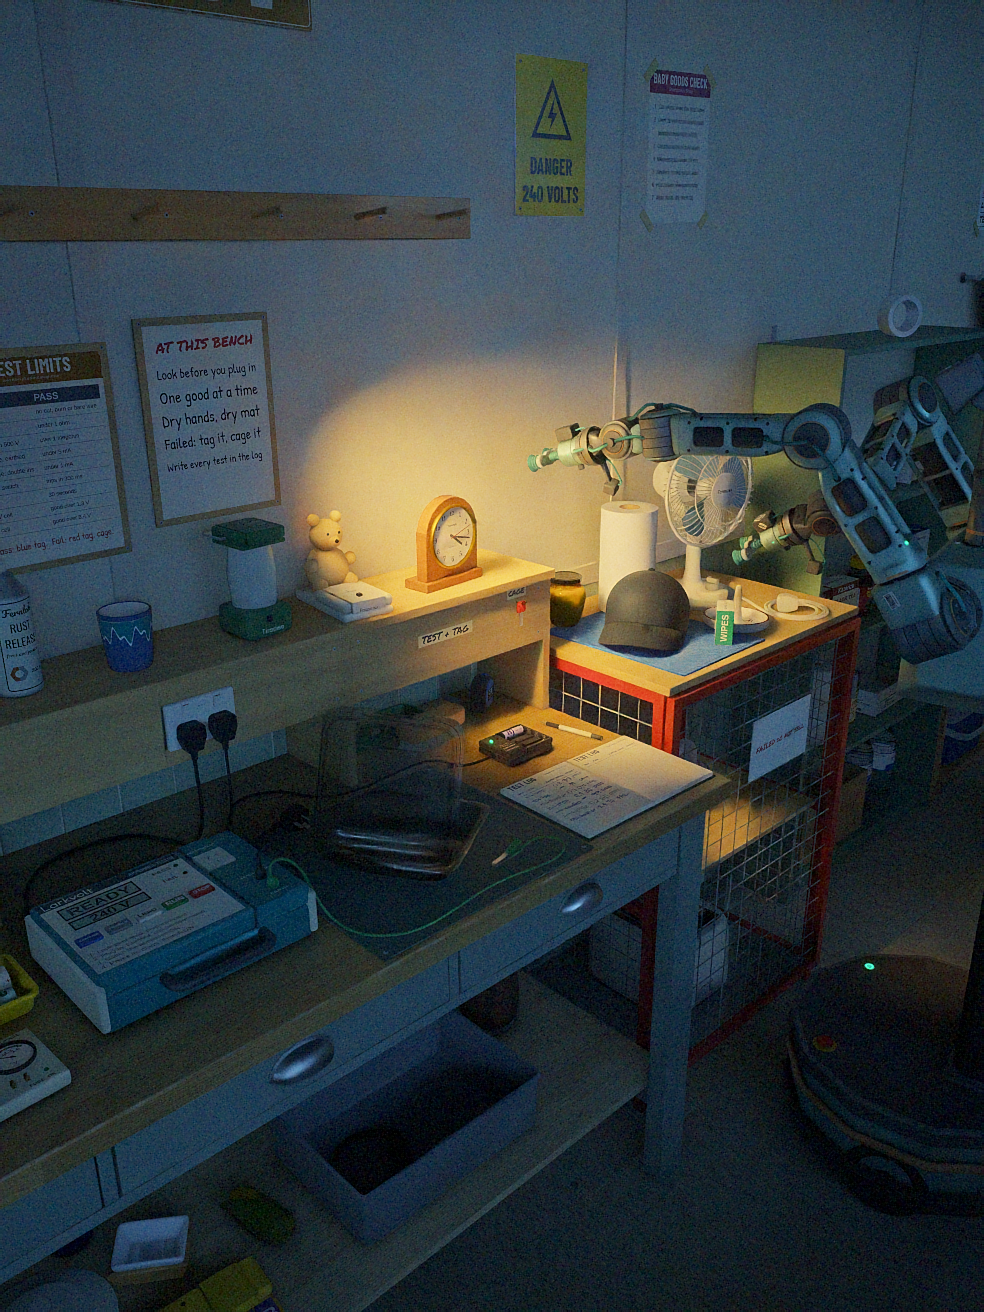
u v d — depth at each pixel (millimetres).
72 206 1531
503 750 2003
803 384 2707
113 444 1671
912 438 2000
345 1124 2067
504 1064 2103
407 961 1476
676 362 2570
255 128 1707
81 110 1525
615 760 2002
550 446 2349
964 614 1735
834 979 2445
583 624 2368
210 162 1672
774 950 2855
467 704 2272
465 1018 2172
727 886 3260
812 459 1732
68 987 1366
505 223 2104
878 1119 2086
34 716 1484
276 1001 1390
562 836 1764
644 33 2228
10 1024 1351
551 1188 2228
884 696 3399
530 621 2145
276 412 1863
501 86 2014
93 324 1607
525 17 2011
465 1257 2078
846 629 2450
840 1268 2053
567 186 2185
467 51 1943
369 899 1598
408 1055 2196
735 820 2345
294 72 1728
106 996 1306
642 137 2301
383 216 1887
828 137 2757
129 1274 1732
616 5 2156
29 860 1708
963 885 3260
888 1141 2103
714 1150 2319
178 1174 1340
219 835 1604
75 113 1515
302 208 1777
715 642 2243
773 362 2751
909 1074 2167
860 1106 2100
